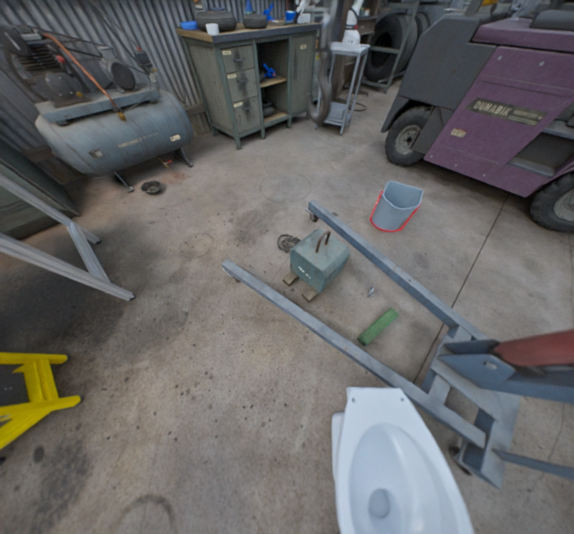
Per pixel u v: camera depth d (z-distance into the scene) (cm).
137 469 74.6
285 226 150.8
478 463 63.6
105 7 140.9
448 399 87.9
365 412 54.6
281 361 96.4
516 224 153.8
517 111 124.5
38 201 104.6
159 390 89.2
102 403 86.3
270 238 143.5
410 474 55.9
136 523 67.1
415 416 54.2
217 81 175.9
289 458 76.6
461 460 68.2
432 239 144.0
